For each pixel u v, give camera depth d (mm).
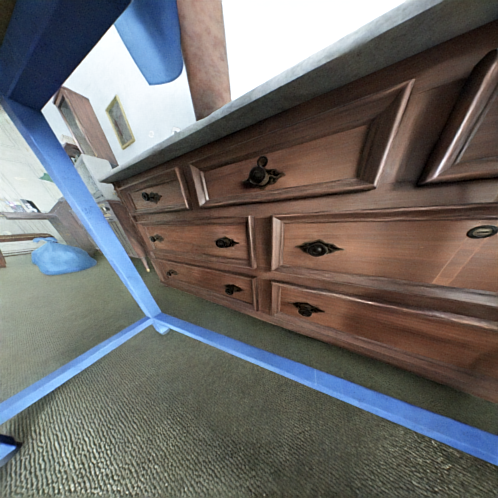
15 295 805
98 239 298
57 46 139
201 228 446
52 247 1093
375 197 218
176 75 276
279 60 506
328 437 245
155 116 858
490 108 143
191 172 338
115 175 484
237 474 212
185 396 309
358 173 212
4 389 335
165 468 219
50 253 1068
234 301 541
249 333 477
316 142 219
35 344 461
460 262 206
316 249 267
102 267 1292
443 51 142
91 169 794
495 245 183
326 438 244
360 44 141
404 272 244
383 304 271
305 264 329
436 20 125
